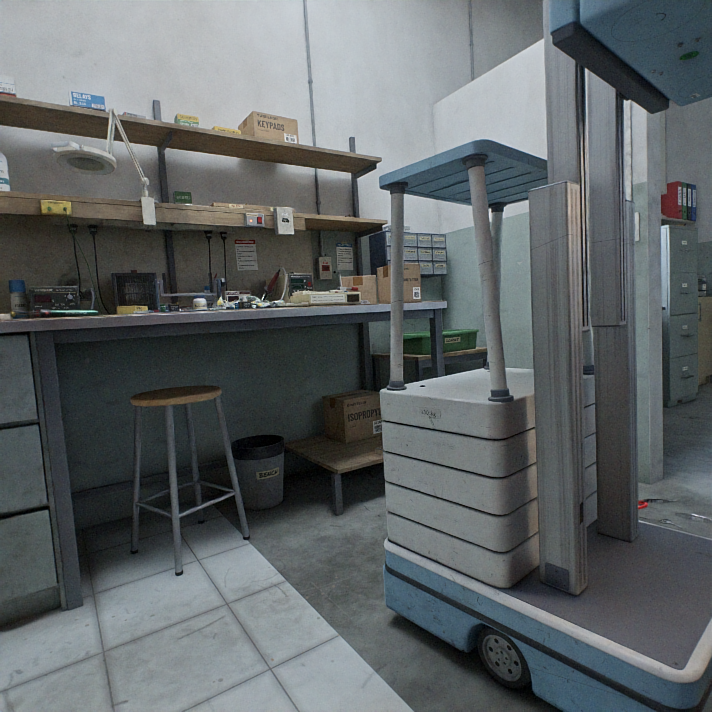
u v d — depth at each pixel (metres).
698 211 4.327
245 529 1.767
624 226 1.071
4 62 1.773
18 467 1.298
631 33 0.782
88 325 1.362
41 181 1.849
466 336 2.618
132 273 1.893
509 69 2.454
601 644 0.818
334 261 2.588
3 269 1.784
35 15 1.820
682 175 4.406
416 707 0.972
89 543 1.823
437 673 1.059
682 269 3.491
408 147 2.842
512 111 2.463
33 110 1.649
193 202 2.167
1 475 1.278
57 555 1.372
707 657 0.776
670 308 3.410
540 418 0.965
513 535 0.990
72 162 1.457
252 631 1.243
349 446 2.276
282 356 2.438
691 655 0.775
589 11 0.737
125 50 1.993
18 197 1.586
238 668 1.113
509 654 0.998
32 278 1.834
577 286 0.917
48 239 1.858
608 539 1.168
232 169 2.261
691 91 1.017
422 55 2.876
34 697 1.062
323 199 2.537
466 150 0.950
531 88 2.358
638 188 1.987
